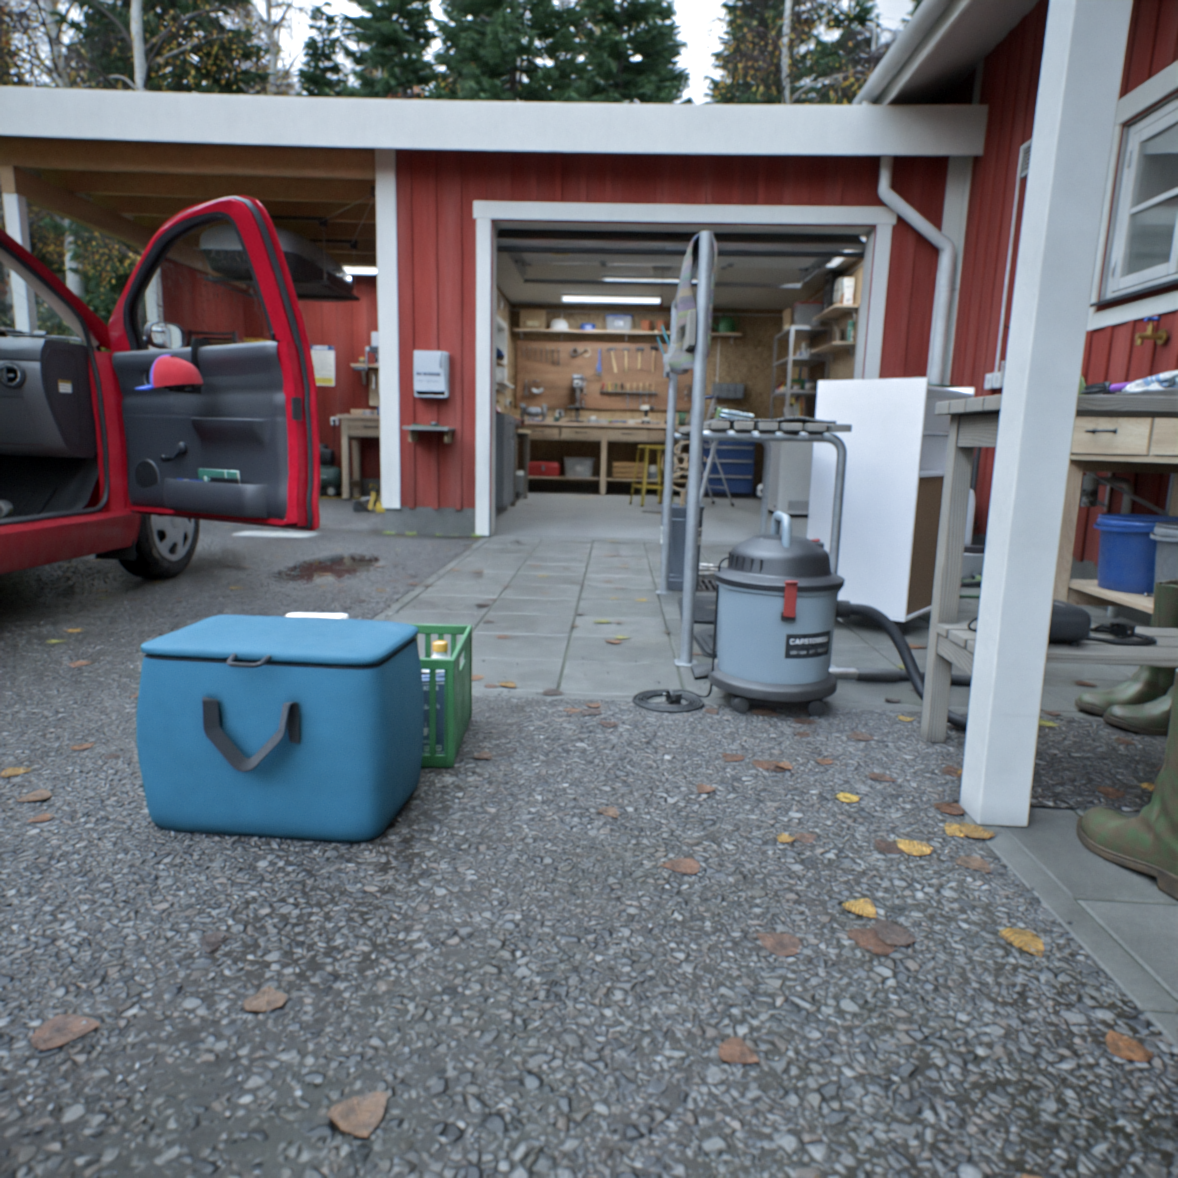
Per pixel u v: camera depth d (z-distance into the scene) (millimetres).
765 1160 870
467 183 5751
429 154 5718
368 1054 999
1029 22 4876
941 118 5338
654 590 4117
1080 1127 929
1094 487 3619
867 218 5680
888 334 5810
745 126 5384
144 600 3560
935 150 5368
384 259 5834
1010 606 1574
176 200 6983
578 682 2528
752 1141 892
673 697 2325
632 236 6168
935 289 5740
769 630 2204
